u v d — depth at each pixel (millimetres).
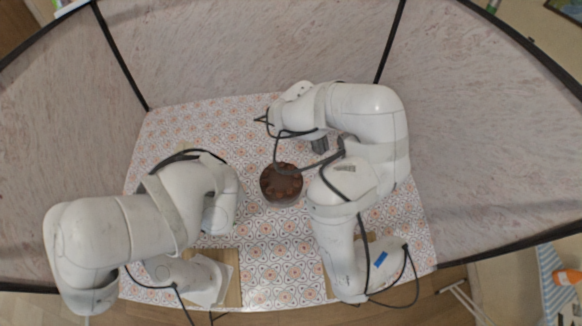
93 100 518
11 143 218
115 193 643
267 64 832
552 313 306
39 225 278
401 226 647
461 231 468
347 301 310
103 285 146
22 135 247
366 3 596
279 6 608
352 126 274
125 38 574
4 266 164
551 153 195
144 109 897
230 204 330
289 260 599
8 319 658
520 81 243
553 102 178
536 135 226
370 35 723
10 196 210
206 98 947
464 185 466
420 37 551
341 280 287
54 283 277
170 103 929
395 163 256
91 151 520
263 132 848
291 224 659
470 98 408
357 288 293
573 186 151
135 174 739
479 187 406
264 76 887
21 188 241
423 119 644
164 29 599
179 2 525
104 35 514
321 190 253
